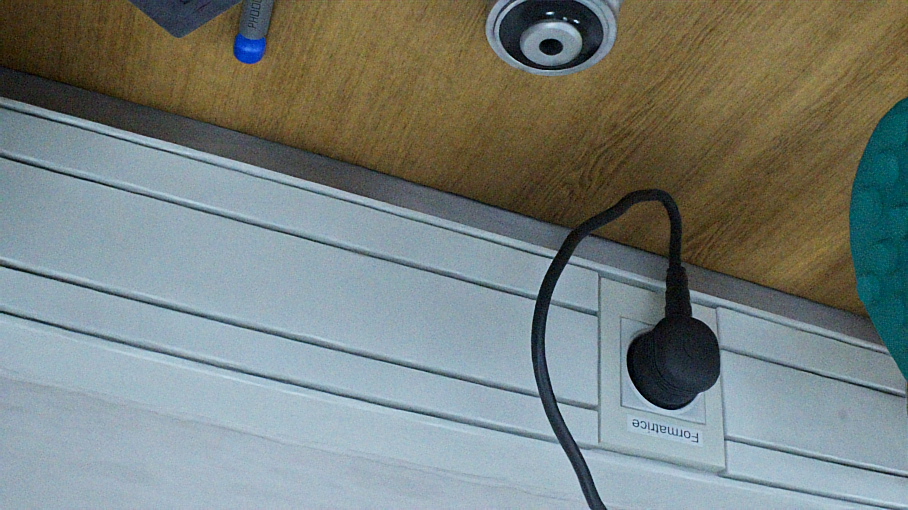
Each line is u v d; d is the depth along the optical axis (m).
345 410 0.387
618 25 0.403
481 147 0.478
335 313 0.399
